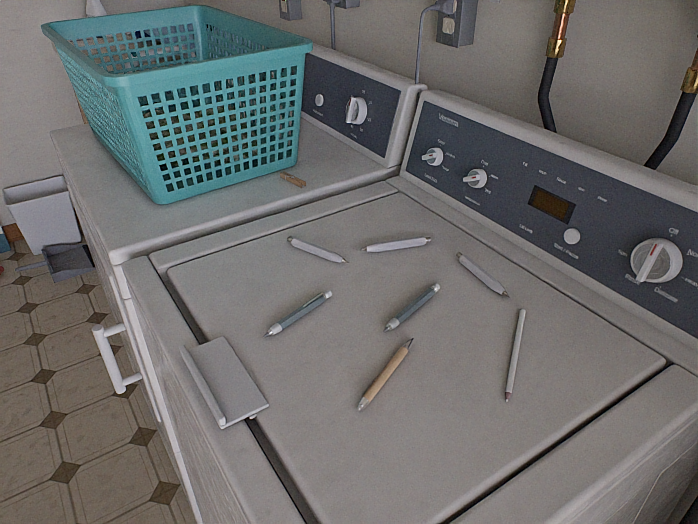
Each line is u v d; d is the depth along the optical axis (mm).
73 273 2373
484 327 724
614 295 763
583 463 551
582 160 784
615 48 853
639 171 733
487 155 922
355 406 615
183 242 958
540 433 581
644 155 869
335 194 1099
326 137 1298
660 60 801
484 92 1118
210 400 601
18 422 1723
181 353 672
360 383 644
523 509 511
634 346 690
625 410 606
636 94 848
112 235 935
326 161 1182
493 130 907
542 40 961
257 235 931
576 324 726
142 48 1330
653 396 623
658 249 678
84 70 1025
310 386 641
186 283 815
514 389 633
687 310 684
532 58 991
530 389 633
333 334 716
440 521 507
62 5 2284
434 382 644
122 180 1116
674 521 1058
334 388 638
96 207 1021
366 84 1177
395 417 601
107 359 1126
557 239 827
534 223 858
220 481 626
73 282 2347
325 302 772
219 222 979
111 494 1511
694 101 779
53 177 2594
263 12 1867
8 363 1943
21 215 2391
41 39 2301
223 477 585
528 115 1041
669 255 677
